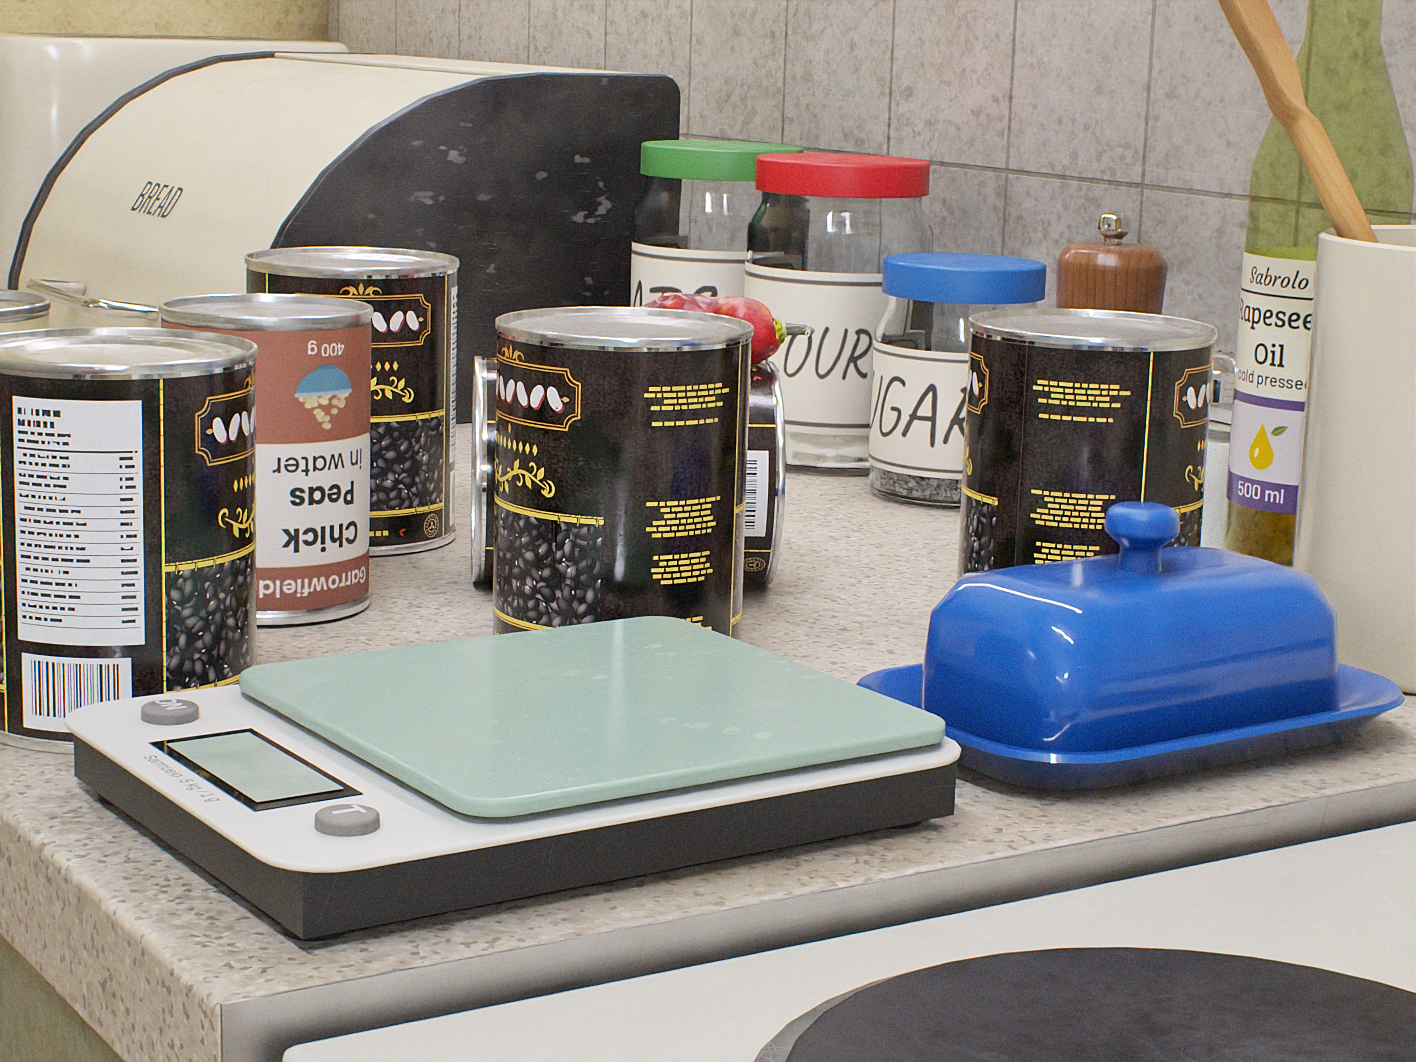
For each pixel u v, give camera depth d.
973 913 0.670
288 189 1.331
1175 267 1.177
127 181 1.507
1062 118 1.235
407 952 0.608
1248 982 0.606
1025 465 0.884
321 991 0.585
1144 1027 0.577
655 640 0.791
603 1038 0.582
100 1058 0.714
